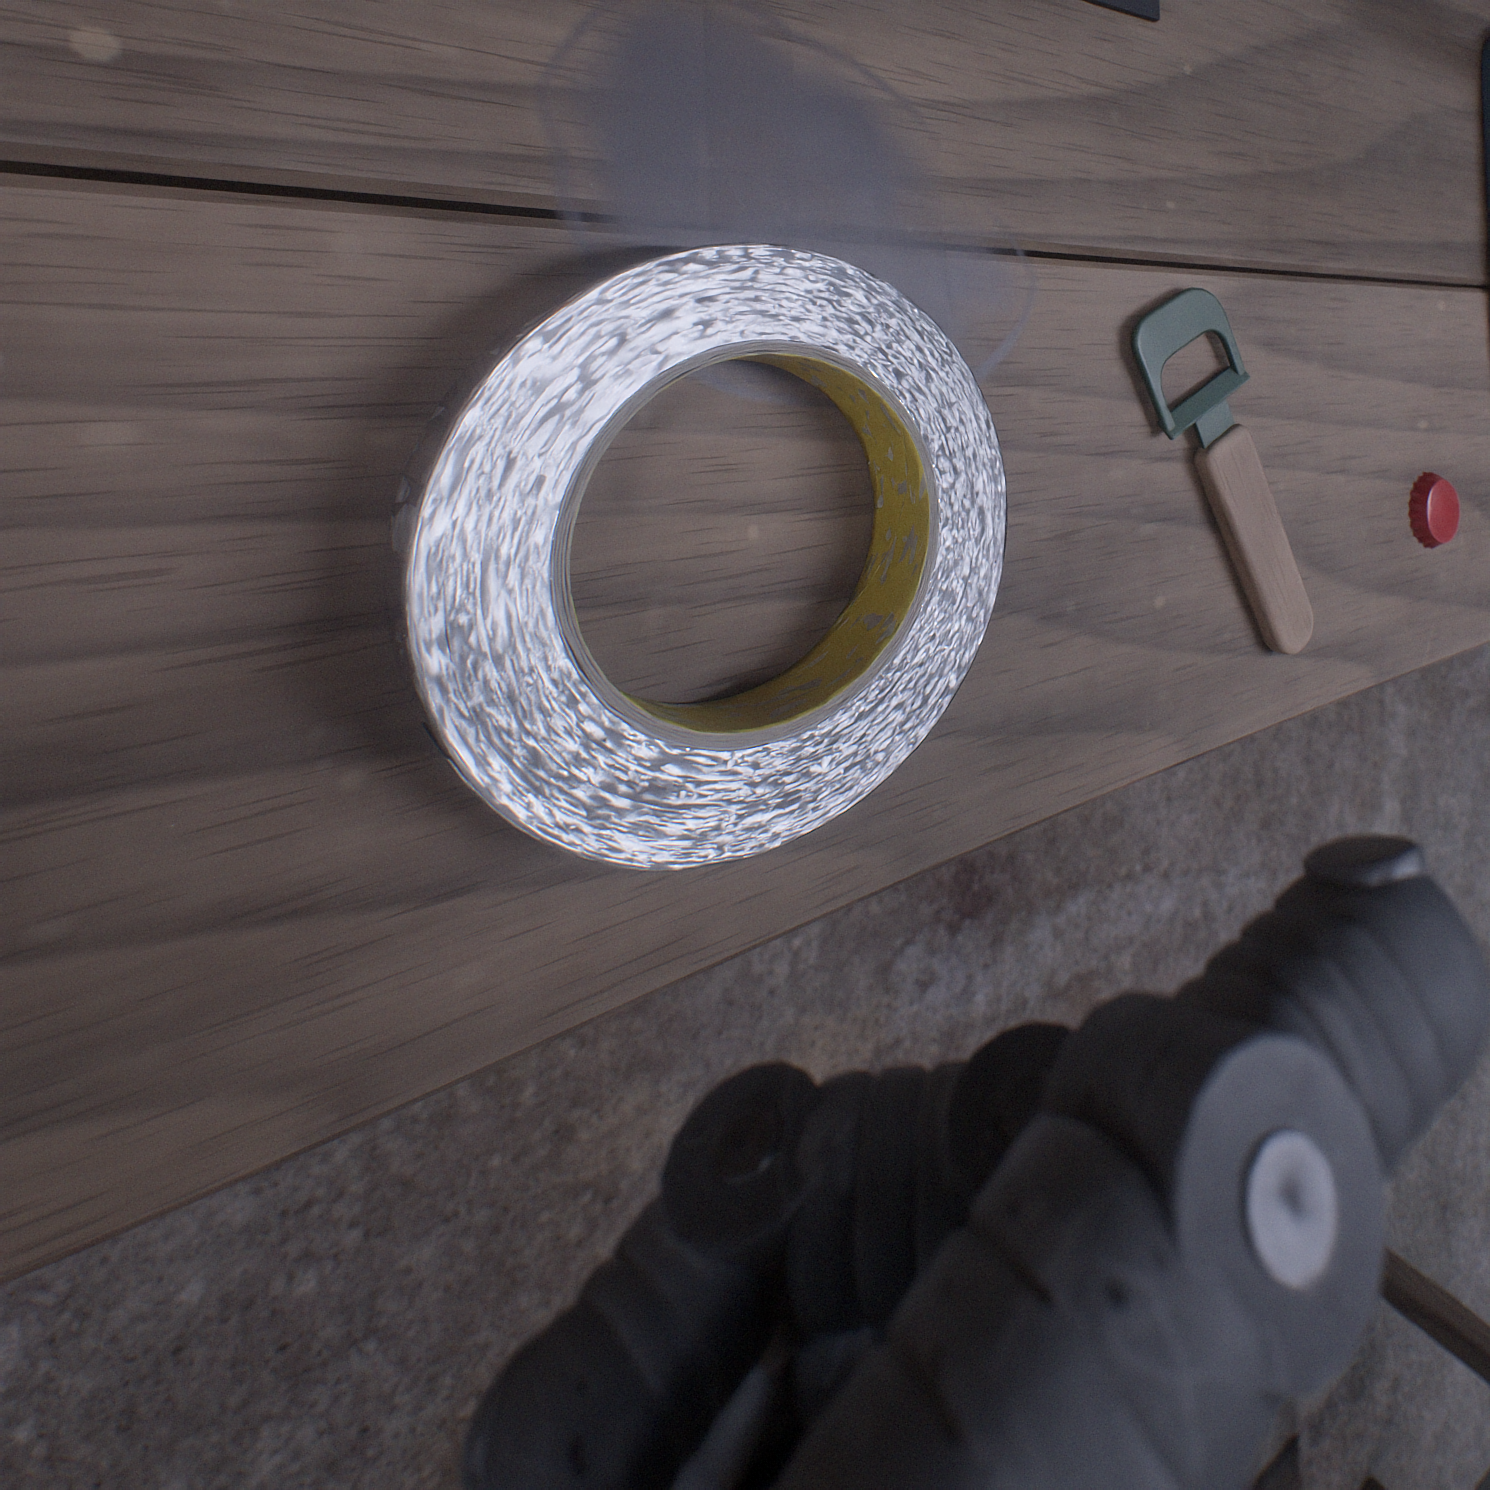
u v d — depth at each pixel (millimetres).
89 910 155
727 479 219
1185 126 328
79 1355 757
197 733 163
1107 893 1412
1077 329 291
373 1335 866
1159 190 318
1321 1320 62
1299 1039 68
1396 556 394
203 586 164
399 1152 881
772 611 224
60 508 155
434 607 161
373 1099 175
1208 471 315
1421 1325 1576
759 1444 89
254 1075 166
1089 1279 58
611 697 177
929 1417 55
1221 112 341
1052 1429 54
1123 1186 62
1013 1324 57
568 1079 965
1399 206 413
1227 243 339
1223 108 342
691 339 189
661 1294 80
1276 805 1667
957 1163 84
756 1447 89
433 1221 895
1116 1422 55
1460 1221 1915
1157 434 310
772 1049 1090
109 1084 156
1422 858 84
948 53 266
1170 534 311
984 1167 83
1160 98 321
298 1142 169
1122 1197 61
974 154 270
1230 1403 57
